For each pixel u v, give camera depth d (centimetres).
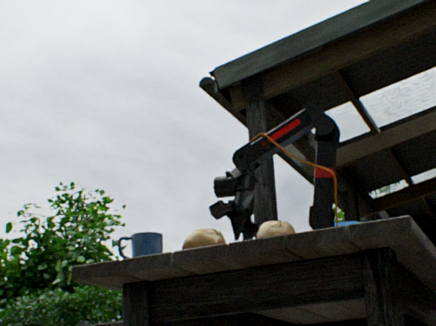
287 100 539.1
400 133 606.3
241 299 178.3
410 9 464.6
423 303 212.6
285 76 468.3
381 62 520.6
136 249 186.5
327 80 524.5
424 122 601.3
